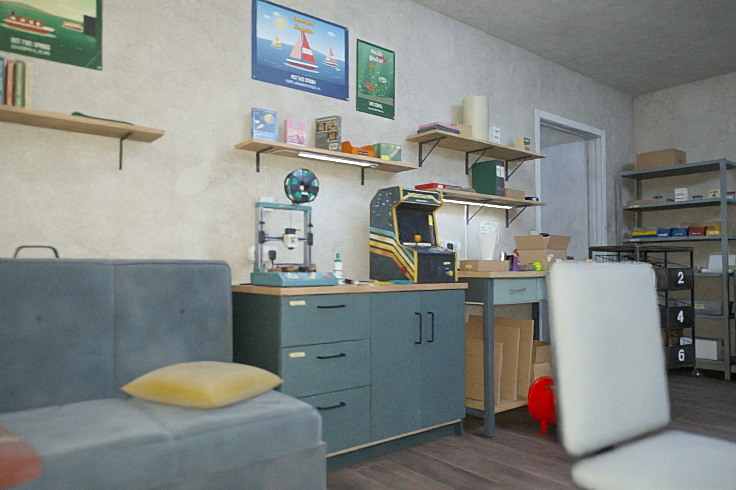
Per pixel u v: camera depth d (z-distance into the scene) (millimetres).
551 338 1247
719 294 4595
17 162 2007
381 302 2450
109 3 2227
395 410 2485
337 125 2759
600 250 4186
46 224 2061
